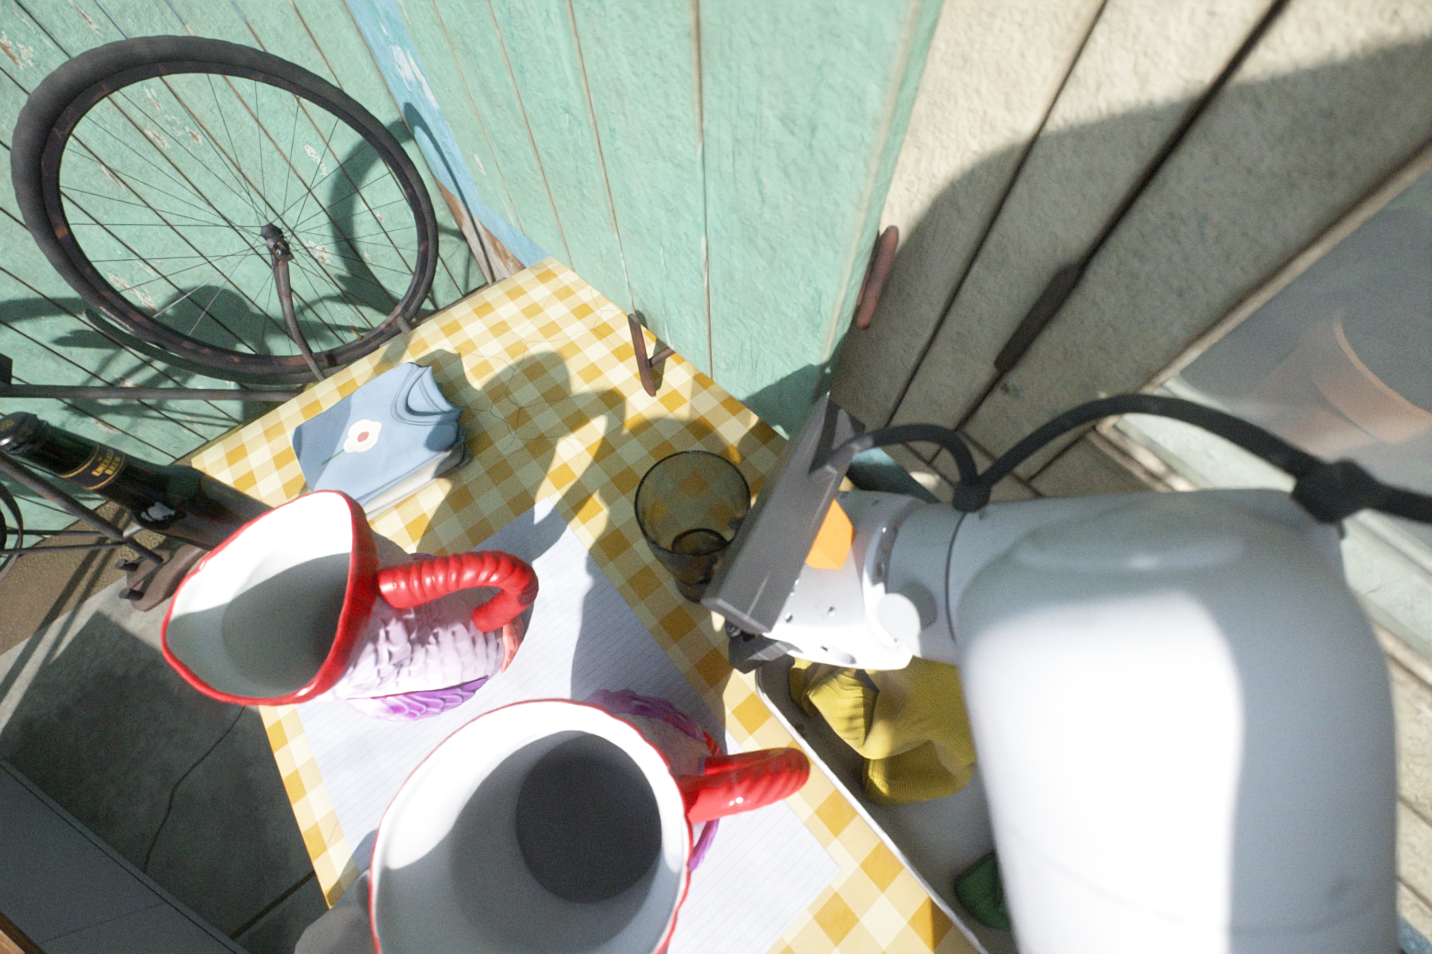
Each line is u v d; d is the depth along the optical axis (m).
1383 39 0.101
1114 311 0.193
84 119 0.808
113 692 1.044
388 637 0.260
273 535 0.266
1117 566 0.077
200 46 0.647
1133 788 0.069
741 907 0.314
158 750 0.986
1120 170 0.162
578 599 0.422
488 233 1.206
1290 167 0.127
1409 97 0.103
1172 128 0.143
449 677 0.326
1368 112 0.110
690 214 0.289
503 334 0.579
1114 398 0.149
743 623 0.205
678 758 0.286
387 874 0.181
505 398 0.531
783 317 0.291
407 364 0.510
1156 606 0.068
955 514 0.192
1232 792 0.061
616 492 0.473
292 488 0.478
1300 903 0.061
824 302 0.256
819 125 0.186
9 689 1.041
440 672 0.318
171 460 1.338
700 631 0.409
